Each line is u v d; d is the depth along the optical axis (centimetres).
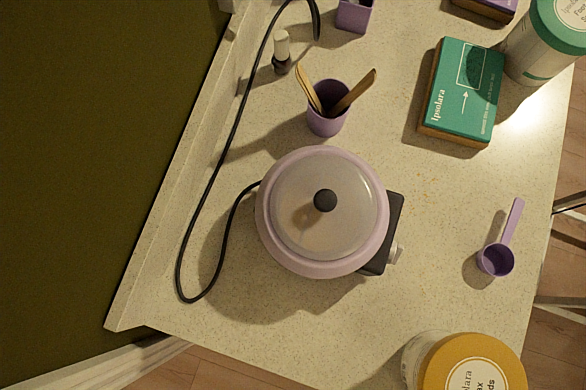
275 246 44.3
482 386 39.7
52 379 34.8
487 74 56.3
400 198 47.3
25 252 28.0
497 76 56.3
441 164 57.1
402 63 60.4
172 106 44.6
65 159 29.3
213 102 50.9
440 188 56.4
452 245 54.7
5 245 25.7
